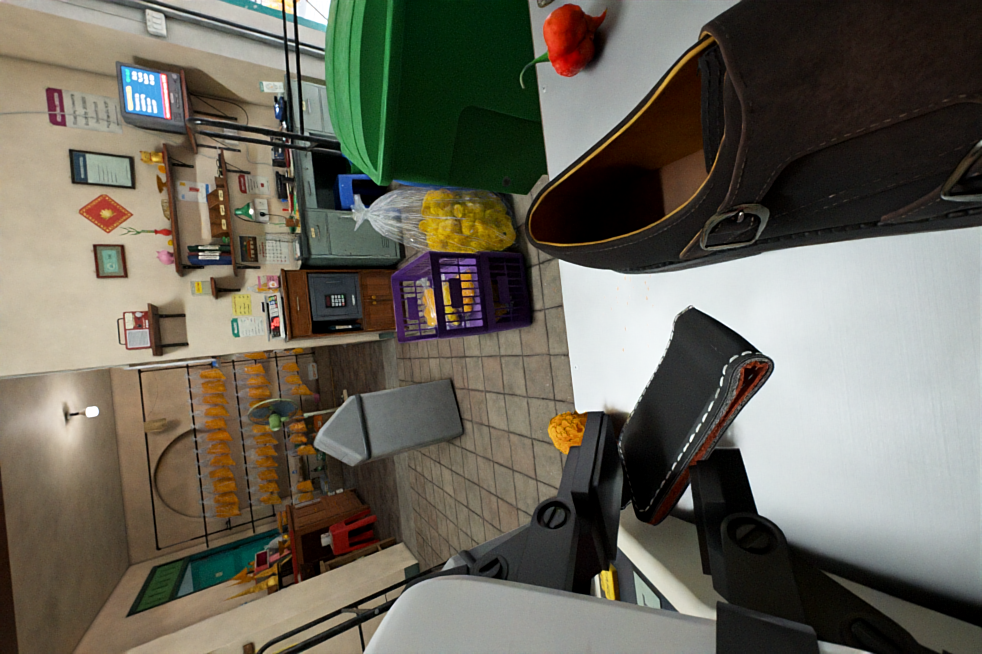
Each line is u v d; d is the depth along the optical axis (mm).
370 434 2135
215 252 2714
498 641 65
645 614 62
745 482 101
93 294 2489
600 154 194
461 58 920
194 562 5731
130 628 4251
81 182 2482
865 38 100
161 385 5980
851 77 104
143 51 2439
